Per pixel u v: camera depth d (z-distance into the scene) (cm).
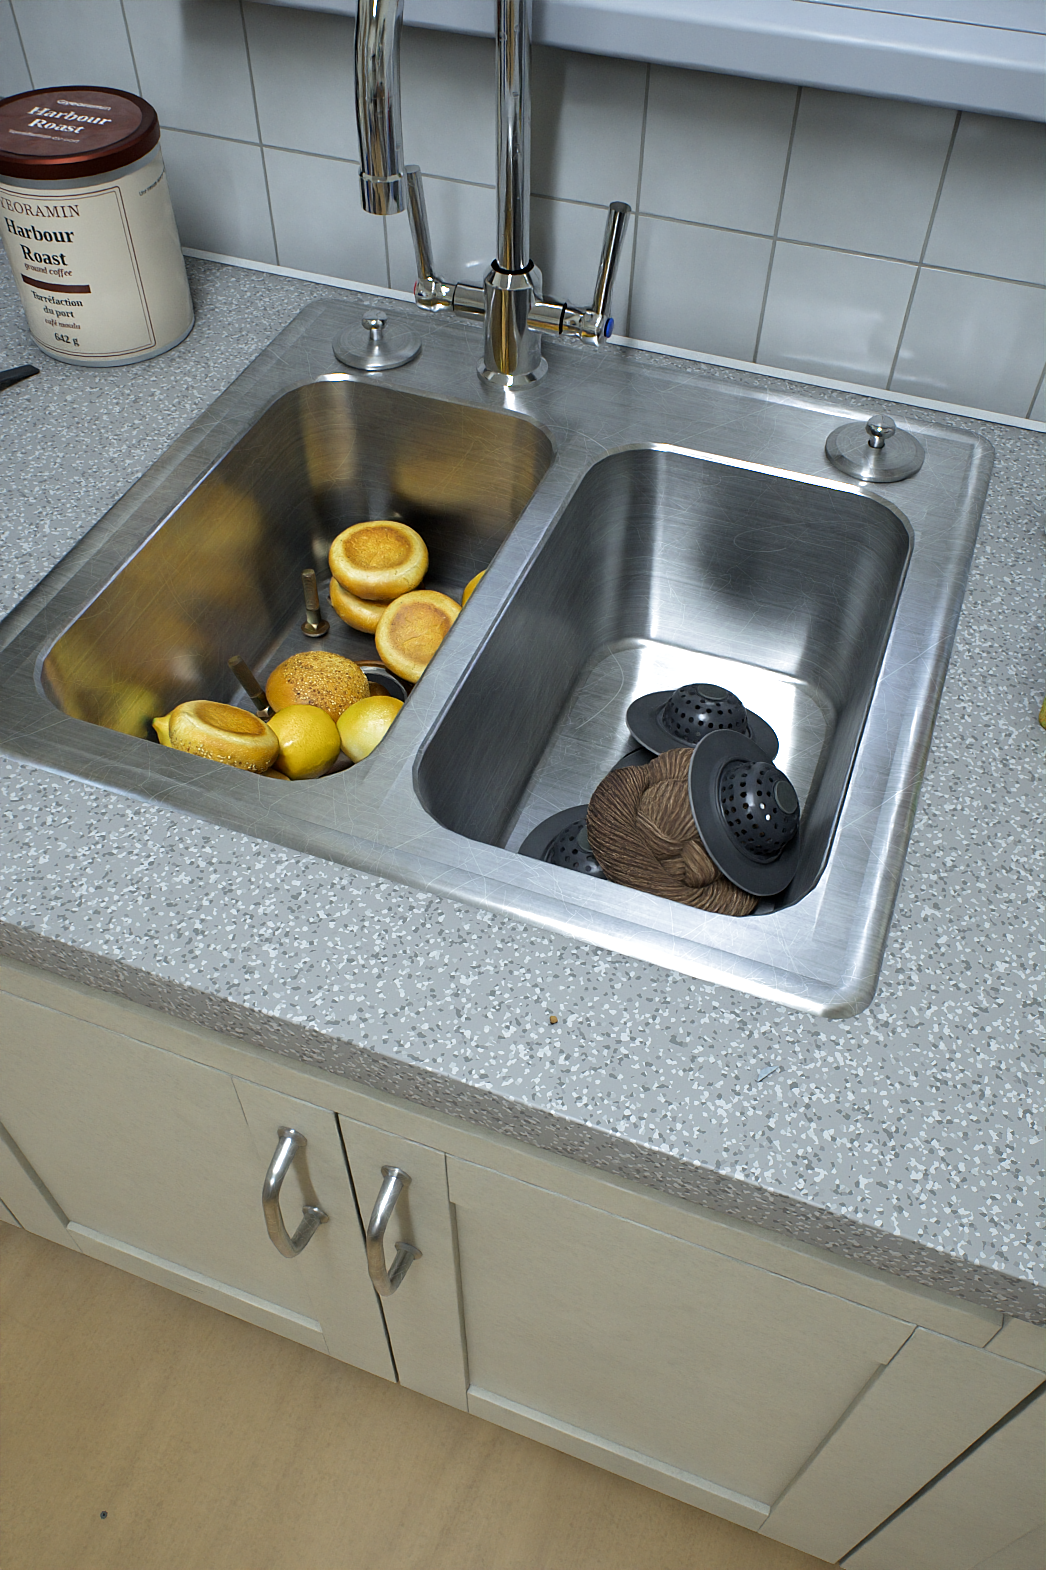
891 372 90.2
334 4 81.4
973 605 77.0
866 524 85.4
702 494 88.7
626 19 75.8
